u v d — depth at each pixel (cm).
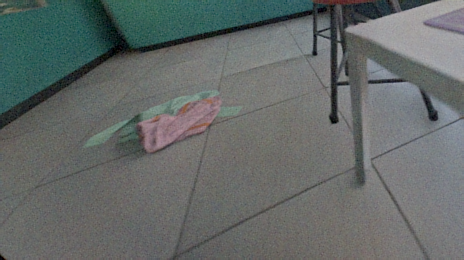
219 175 66.2
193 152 76.0
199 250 50.6
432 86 30.5
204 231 53.7
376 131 73.0
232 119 88.7
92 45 164.6
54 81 132.1
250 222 53.7
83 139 91.7
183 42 191.5
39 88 123.9
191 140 81.3
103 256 52.8
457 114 75.1
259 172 65.1
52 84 135.0
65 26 149.3
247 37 183.9
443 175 57.0
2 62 112.6
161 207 60.6
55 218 63.1
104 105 113.8
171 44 188.9
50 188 72.5
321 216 52.5
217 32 198.8
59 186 72.6
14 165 84.6
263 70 124.7
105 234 57.1
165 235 54.5
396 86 94.3
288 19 217.3
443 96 29.3
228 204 58.2
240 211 56.2
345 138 72.0
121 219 59.7
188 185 65.0
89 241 56.3
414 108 80.5
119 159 78.6
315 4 124.8
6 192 73.8
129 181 69.7
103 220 60.3
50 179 75.8
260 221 53.5
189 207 59.2
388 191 55.4
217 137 80.6
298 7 211.4
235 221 54.4
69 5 157.5
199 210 58.1
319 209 53.8
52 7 145.4
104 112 107.7
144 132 80.3
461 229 47.0
